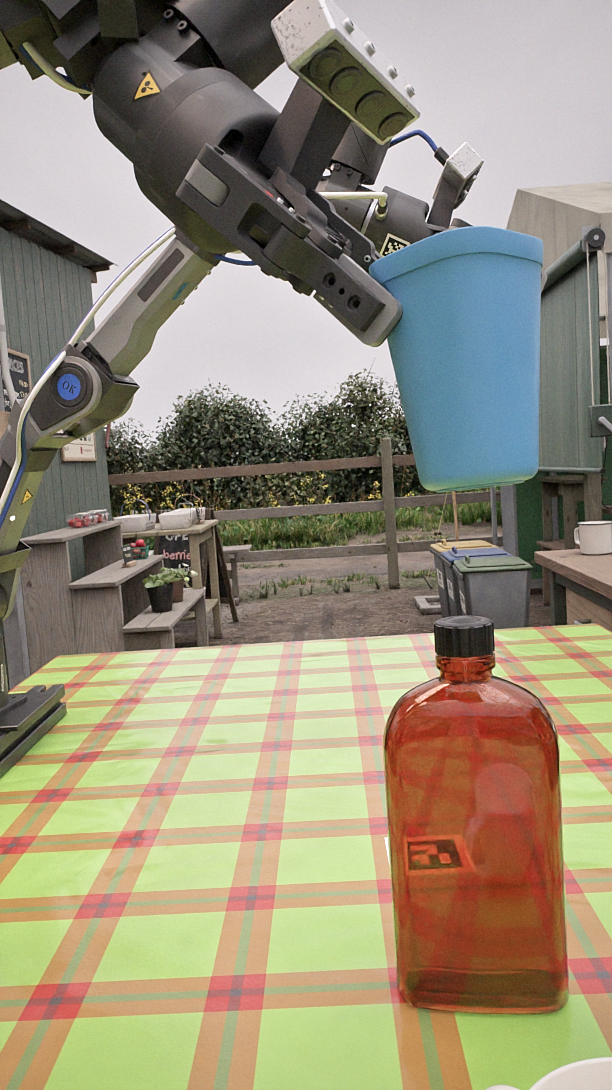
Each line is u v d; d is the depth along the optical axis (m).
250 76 0.440
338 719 0.985
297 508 6.944
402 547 6.947
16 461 0.868
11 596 0.967
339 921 0.553
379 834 0.677
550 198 4.348
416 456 0.358
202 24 0.417
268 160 0.396
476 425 0.334
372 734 0.924
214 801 0.766
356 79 0.369
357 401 12.581
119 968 0.516
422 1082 0.406
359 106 0.387
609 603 1.773
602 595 1.817
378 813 0.717
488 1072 0.410
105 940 0.549
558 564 2.032
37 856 0.678
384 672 1.188
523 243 0.338
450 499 6.900
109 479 6.969
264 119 0.390
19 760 0.915
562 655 1.217
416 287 0.338
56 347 4.652
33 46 0.432
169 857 0.661
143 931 0.556
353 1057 0.426
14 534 0.922
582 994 0.463
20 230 4.400
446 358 0.334
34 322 4.323
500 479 0.339
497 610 4.051
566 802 0.714
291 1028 0.451
